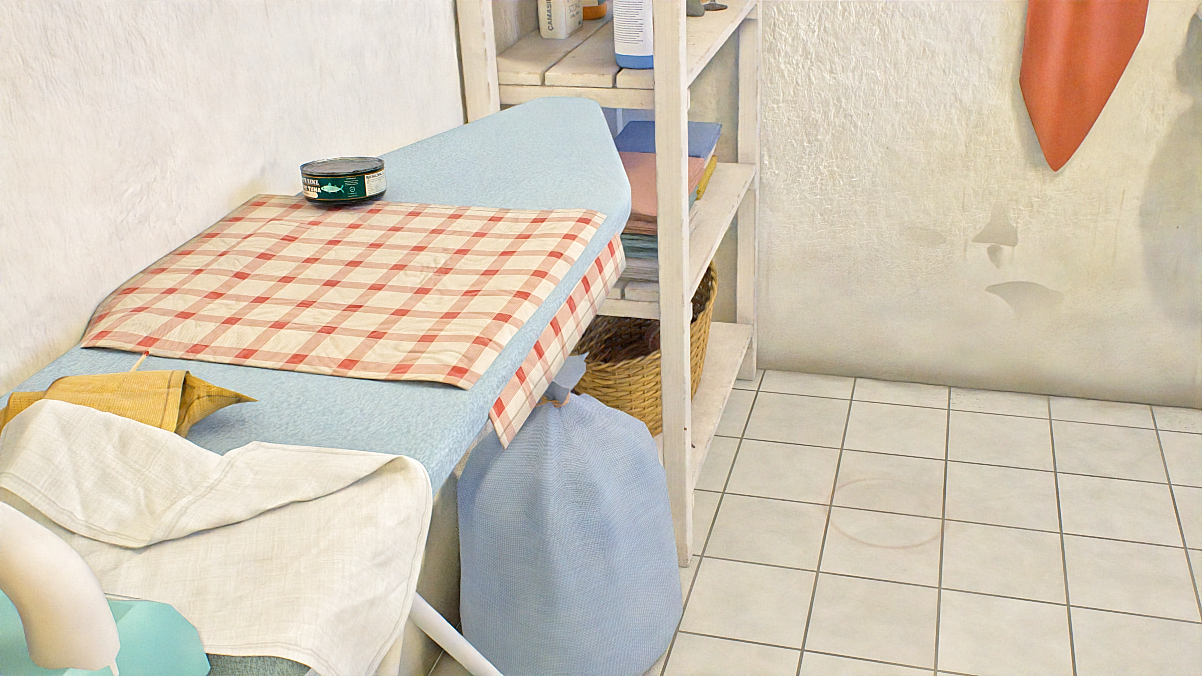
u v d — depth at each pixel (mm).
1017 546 2061
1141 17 2109
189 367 909
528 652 1691
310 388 871
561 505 1614
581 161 1316
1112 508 2148
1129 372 2449
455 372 872
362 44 1463
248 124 1239
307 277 1049
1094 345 2444
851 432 2418
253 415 839
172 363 916
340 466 752
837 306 2559
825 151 2414
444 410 834
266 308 994
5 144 922
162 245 1120
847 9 2279
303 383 878
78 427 729
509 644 1707
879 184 2415
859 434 2410
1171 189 2266
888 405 2508
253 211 1212
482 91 1752
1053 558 2027
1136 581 1964
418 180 1281
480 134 1424
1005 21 2212
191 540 705
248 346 932
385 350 916
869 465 2307
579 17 1990
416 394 856
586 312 1057
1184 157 2234
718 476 2295
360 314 976
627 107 1745
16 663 531
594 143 1373
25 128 941
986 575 1994
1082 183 2306
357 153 1475
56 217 983
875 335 2566
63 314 1001
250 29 1227
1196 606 1903
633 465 1690
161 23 1089
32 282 963
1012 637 1857
